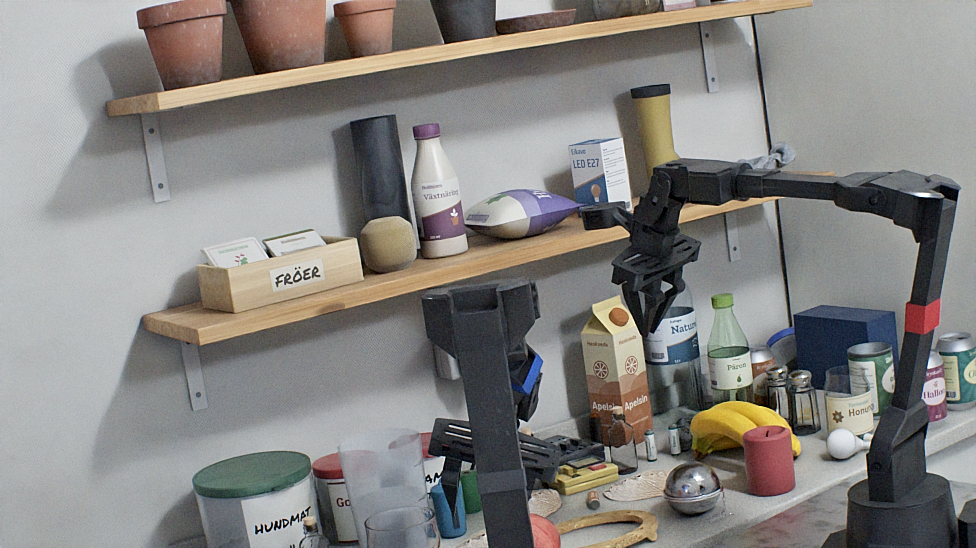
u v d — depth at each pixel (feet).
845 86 7.993
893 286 8.005
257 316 6.192
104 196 6.512
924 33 7.423
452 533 6.695
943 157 7.503
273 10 6.327
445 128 7.457
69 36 6.372
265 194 6.945
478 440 4.301
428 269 6.698
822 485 6.622
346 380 7.234
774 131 8.554
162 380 6.713
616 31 7.123
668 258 6.008
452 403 7.571
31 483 6.386
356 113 7.181
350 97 7.158
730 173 5.632
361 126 6.924
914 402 5.380
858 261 8.198
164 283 6.694
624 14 7.431
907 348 5.280
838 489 6.398
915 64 7.525
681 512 6.500
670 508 6.661
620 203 6.134
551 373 7.895
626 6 7.417
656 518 6.559
